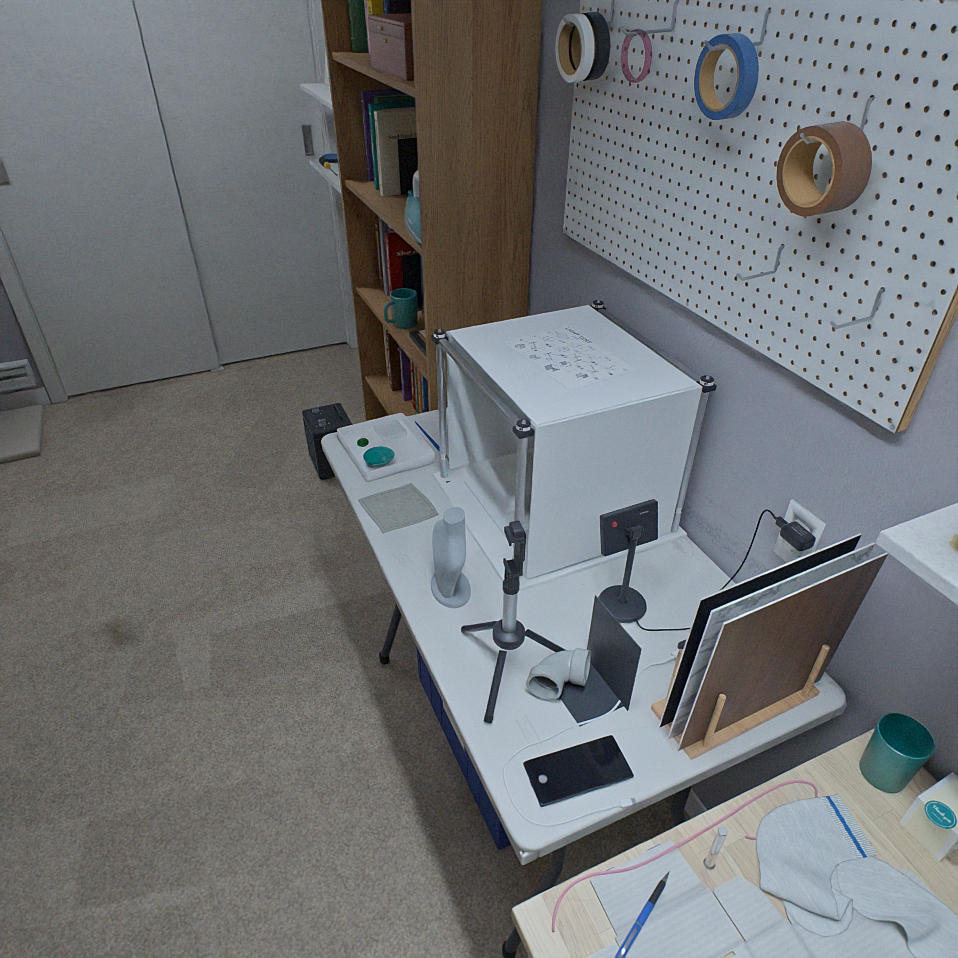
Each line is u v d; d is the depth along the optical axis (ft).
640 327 4.745
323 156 9.998
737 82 3.134
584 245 4.983
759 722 3.587
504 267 5.820
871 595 3.519
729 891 2.968
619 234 4.577
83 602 7.502
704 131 3.681
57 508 8.737
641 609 4.191
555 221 5.415
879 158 2.849
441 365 4.654
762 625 3.025
